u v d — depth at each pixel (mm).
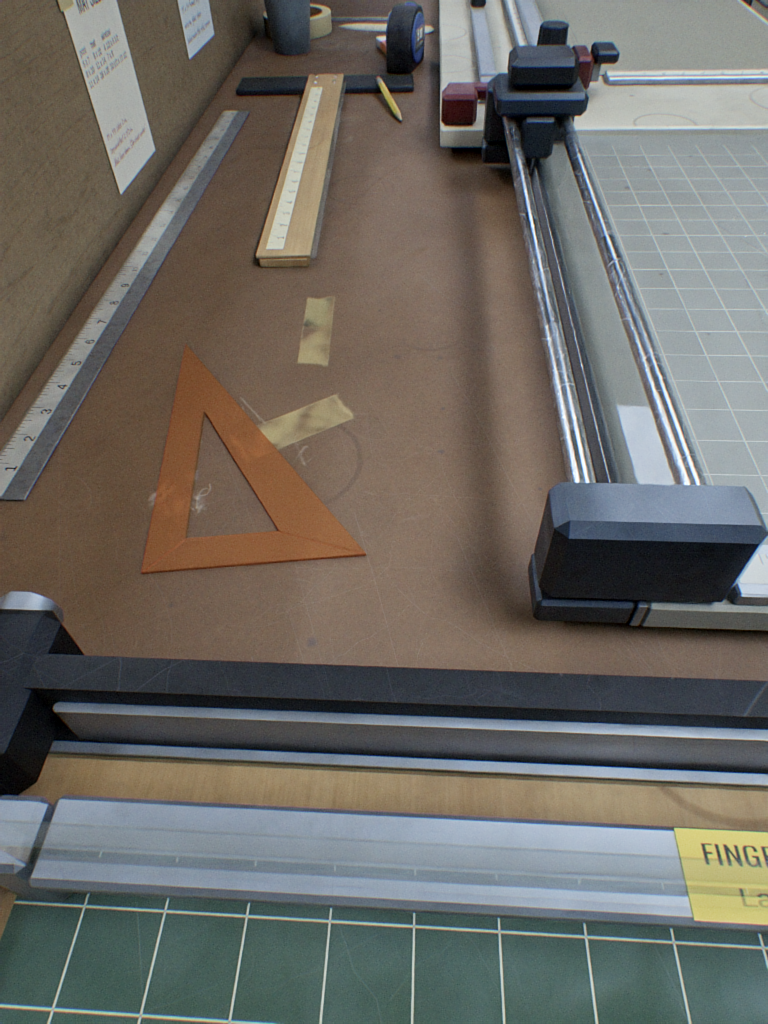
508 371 439
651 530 250
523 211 444
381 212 598
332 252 552
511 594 322
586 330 420
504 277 518
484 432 400
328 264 538
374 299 502
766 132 644
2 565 342
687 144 612
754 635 304
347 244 560
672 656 298
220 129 738
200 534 352
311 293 510
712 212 522
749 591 277
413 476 377
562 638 305
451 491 368
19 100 431
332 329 477
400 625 312
